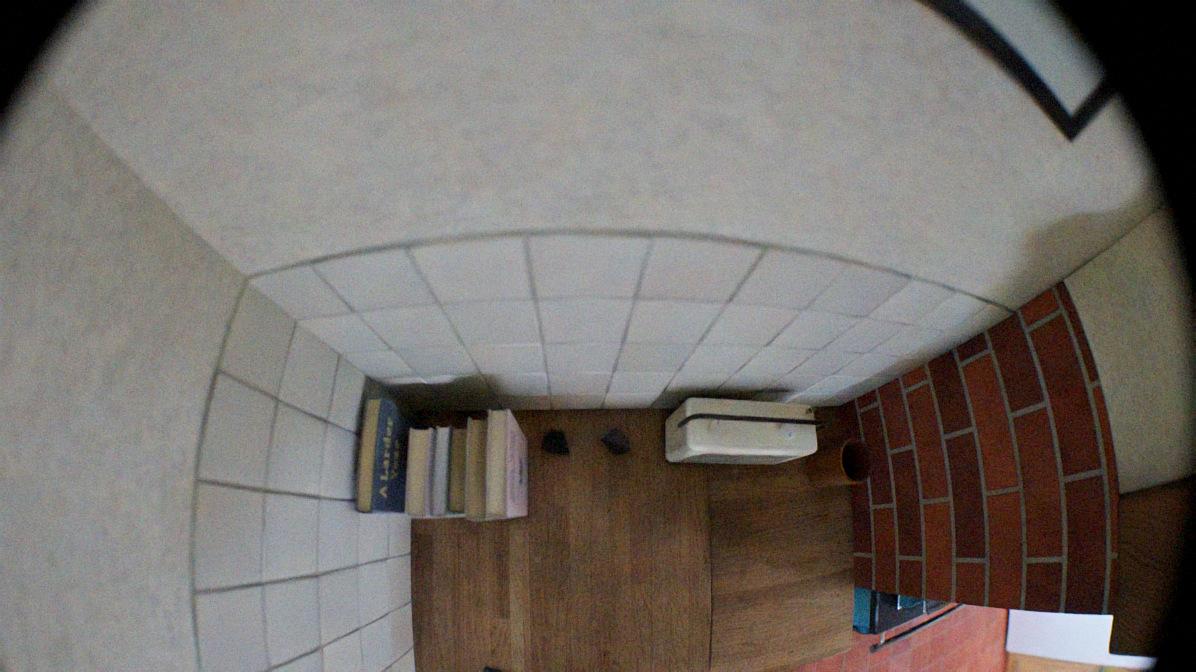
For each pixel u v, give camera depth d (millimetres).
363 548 493
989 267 213
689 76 137
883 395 594
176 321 190
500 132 178
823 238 249
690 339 441
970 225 176
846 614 611
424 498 495
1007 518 275
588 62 134
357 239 257
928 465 464
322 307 336
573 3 101
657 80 142
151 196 134
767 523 680
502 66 135
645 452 727
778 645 603
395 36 107
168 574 165
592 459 724
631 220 257
